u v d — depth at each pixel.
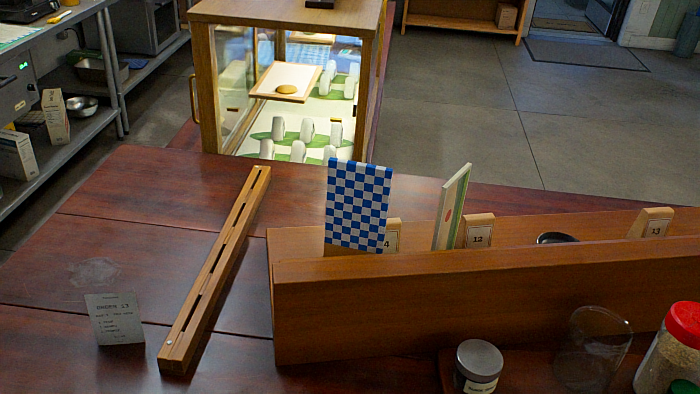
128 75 3.679
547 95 4.677
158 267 1.036
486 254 0.848
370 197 0.857
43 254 1.047
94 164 3.323
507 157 3.711
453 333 0.887
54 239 1.086
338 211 0.887
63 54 3.912
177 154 1.390
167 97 4.185
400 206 1.255
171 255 1.067
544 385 0.837
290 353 0.850
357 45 2.577
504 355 0.881
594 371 0.865
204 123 1.411
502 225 1.148
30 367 0.834
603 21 6.296
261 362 0.867
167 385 0.822
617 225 1.173
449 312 0.858
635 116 4.417
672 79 5.197
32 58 3.583
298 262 0.806
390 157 3.614
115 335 0.868
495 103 4.466
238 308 0.961
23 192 2.658
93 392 0.804
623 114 4.436
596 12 6.548
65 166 3.285
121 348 0.874
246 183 1.231
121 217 1.158
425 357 0.895
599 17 6.434
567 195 1.338
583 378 0.853
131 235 1.110
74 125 3.258
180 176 1.305
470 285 0.832
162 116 3.913
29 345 0.868
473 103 4.439
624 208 1.305
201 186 1.275
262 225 1.164
